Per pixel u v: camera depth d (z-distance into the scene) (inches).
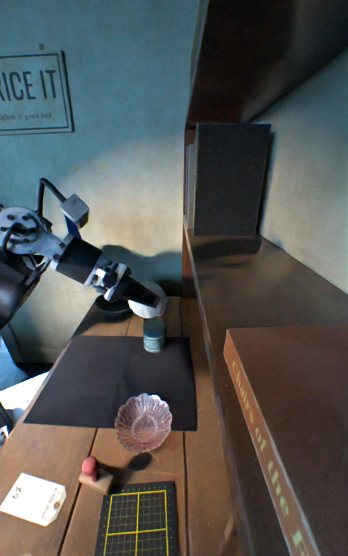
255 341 5.90
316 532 2.55
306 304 9.57
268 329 6.37
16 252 9.48
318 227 12.82
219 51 10.65
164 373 24.19
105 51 32.27
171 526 12.93
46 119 35.84
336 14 7.93
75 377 23.51
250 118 22.64
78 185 41.32
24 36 31.44
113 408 20.17
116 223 44.55
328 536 2.52
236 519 3.74
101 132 37.31
